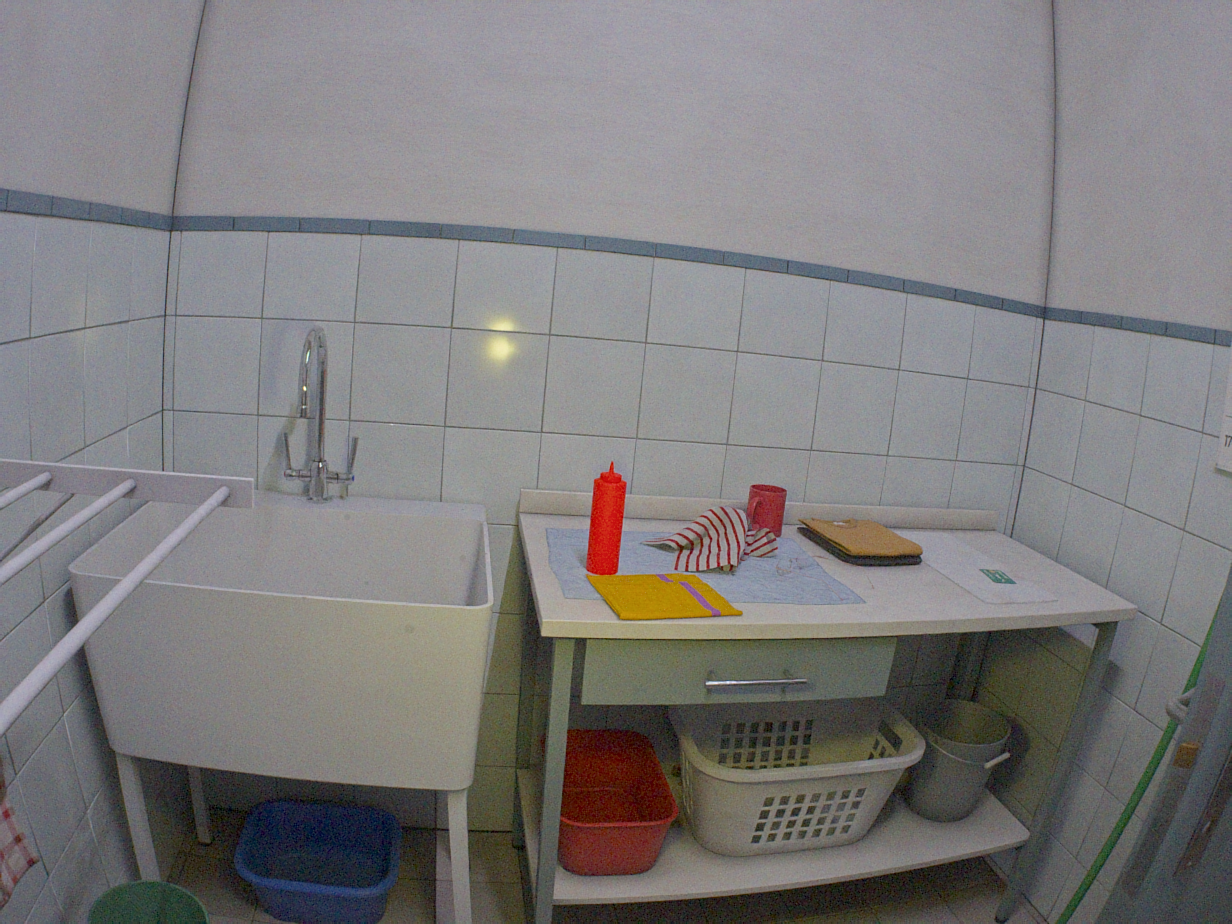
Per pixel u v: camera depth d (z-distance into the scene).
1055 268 1.842
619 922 1.634
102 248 1.192
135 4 1.094
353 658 1.174
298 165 1.550
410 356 1.671
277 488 1.679
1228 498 1.254
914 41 1.697
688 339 1.758
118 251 1.264
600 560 1.399
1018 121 1.778
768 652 1.281
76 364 1.145
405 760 1.233
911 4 1.676
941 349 1.861
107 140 1.130
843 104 1.705
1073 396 1.774
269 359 1.622
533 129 1.616
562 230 1.670
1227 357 1.264
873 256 1.789
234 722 1.172
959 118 1.753
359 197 1.587
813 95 1.690
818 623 1.272
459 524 1.625
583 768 1.753
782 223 1.740
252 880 1.393
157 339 1.528
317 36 1.495
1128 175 1.537
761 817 1.689
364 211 1.595
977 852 1.547
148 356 1.485
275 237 1.572
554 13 1.568
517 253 1.664
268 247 1.574
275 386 1.635
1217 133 1.230
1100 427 1.670
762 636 1.259
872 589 1.447
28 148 0.868
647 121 1.649
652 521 1.776
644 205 1.686
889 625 1.297
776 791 1.487
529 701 1.790
